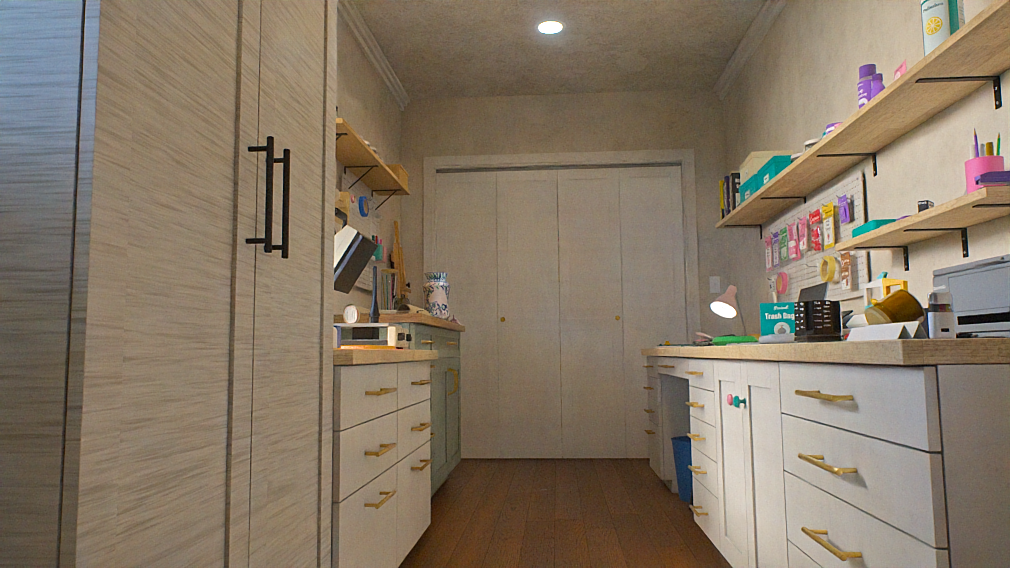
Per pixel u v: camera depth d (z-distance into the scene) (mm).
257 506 1218
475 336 4996
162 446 943
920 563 1048
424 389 2725
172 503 965
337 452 1660
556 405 4904
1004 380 1020
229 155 1154
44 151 803
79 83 810
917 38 2319
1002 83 1886
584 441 4876
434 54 4375
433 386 3340
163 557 941
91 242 794
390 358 2050
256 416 1220
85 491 777
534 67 4592
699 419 2694
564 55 4411
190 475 1014
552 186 5049
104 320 814
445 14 3860
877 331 1215
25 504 767
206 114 1079
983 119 1971
